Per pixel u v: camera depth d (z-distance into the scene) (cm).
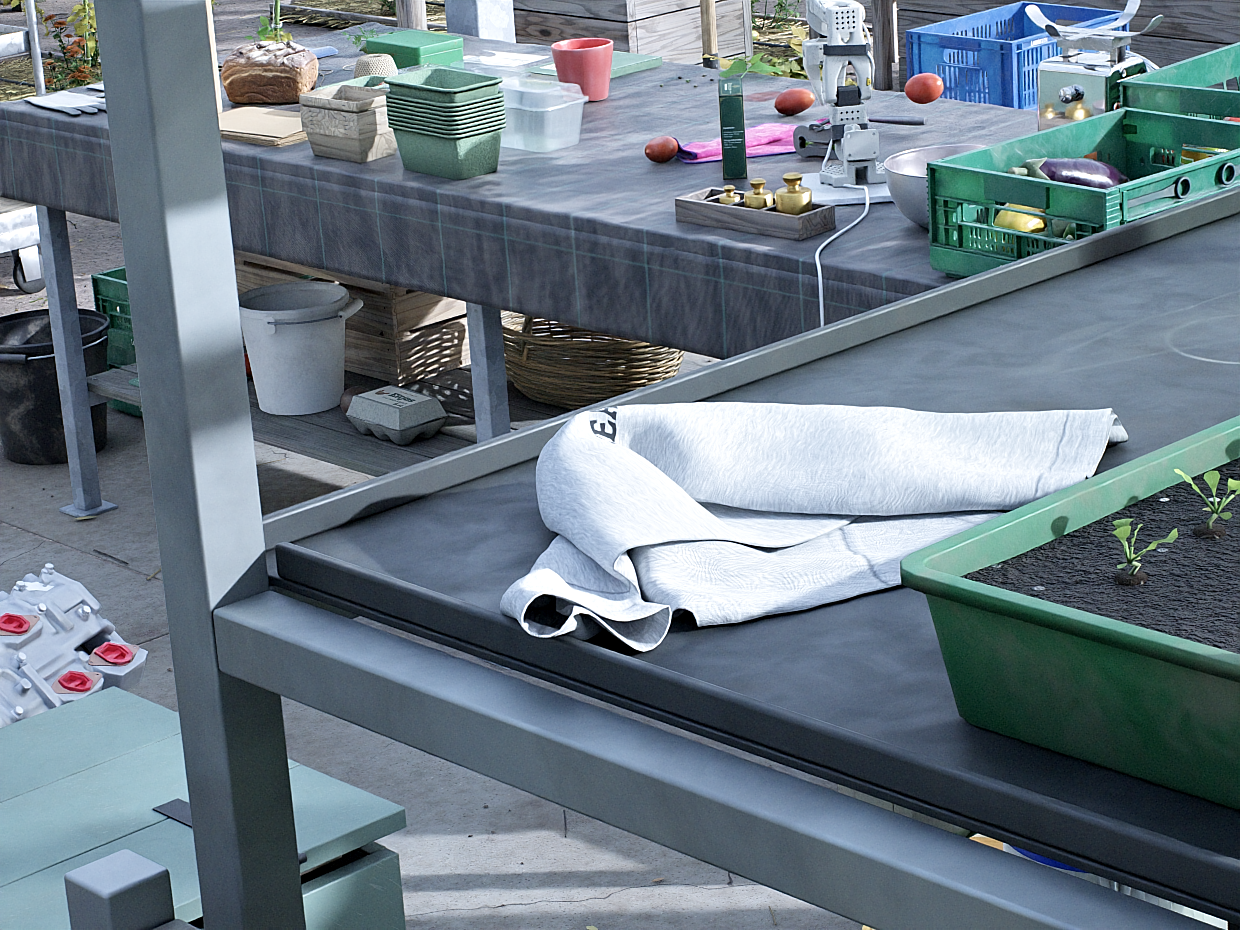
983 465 120.4
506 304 458.6
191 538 113.7
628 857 416.3
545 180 466.1
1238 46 448.5
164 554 115.4
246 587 115.3
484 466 125.7
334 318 536.2
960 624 96.3
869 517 117.4
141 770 315.1
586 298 444.6
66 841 299.6
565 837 423.7
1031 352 137.9
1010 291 147.6
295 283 549.7
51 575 378.0
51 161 542.8
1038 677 94.7
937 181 393.1
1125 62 434.7
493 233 456.4
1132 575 97.2
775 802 94.5
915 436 121.6
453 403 540.0
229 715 115.8
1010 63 640.3
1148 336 139.1
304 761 454.9
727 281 421.7
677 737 99.9
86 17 935.1
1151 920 85.4
